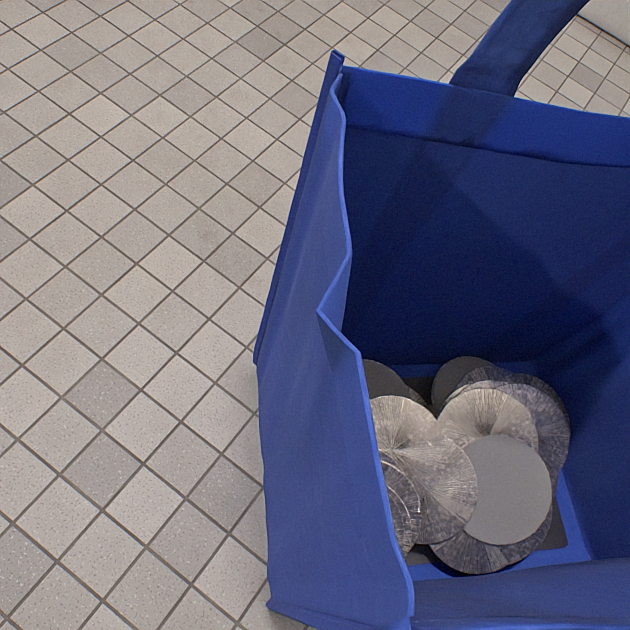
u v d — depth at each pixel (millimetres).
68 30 737
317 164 263
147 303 586
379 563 172
